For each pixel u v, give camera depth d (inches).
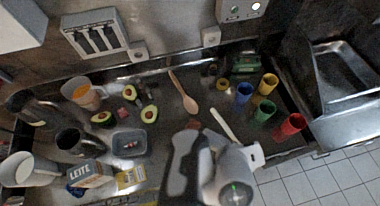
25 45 20.90
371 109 32.15
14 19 18.14
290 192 57.06
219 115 31.91
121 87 36.63
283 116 32.23
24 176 25.54
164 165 29.00
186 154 13.17
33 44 21.05
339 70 35.97
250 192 13.38
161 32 30.91
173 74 37.07
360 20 33.47
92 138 28.81
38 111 28.32
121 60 34.20
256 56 33.85
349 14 31.76
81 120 33.39
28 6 20.50
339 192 56.38
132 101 34.95
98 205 45.49
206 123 32.19
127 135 31.04
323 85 34.42
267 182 58.84
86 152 27.74
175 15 28.69
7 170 24.73
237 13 27.75
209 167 15.56
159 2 26.16
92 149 28.59
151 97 34.93
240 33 35.68
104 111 34.13
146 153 30.03
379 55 31.72
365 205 54.24
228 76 36.90
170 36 32.15
